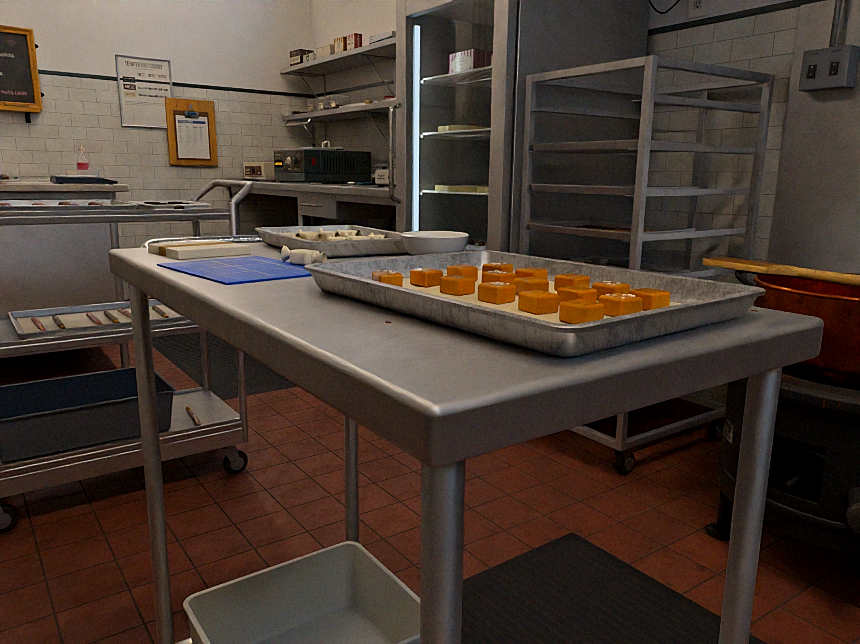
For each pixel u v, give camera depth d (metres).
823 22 2.159
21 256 2.914
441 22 2.851
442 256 0.753
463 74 2.688
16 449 1.844
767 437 0.578
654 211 2.744
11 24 3.943
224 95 4.693
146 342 0.980
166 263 0.810
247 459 2.228
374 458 2.348
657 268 2.343
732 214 2.477
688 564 1.739
